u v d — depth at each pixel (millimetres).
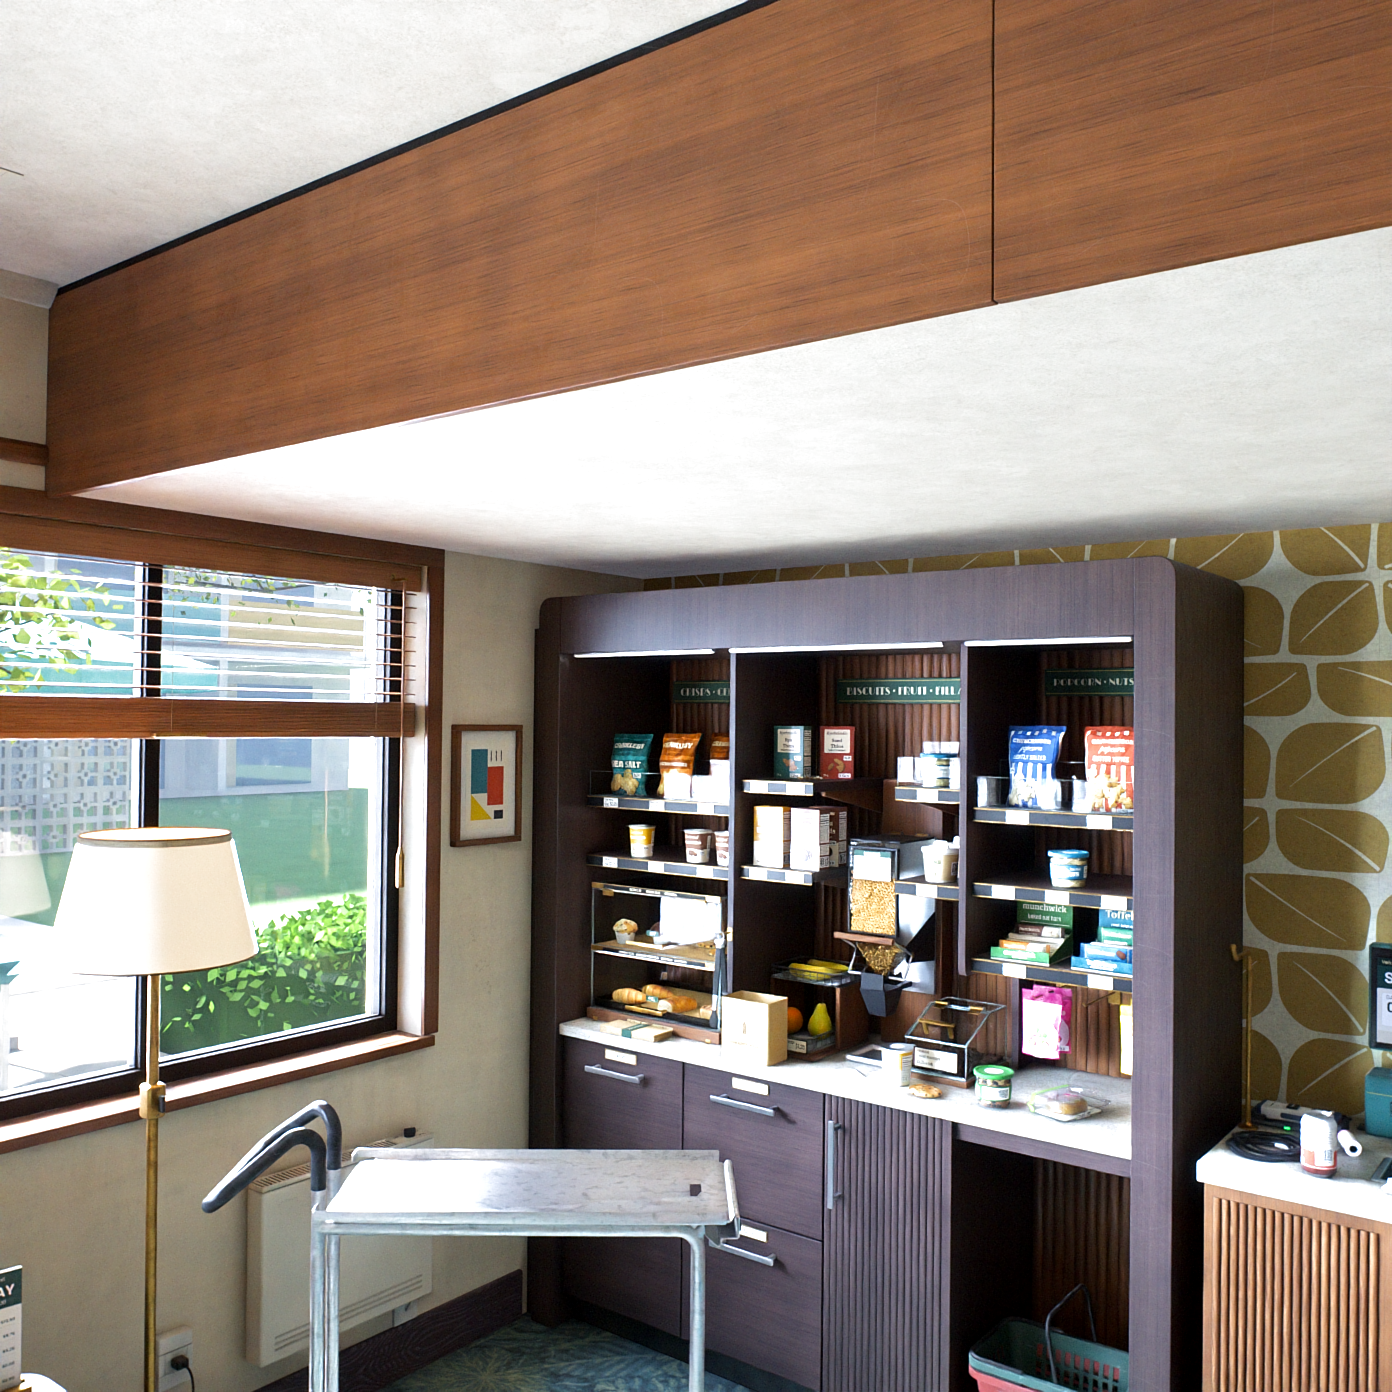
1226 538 3168
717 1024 3453
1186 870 2755
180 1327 2970
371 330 2055
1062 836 3379
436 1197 2418
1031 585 2904
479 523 3124
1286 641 3077
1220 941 2962
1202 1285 2852
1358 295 1392
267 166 2127
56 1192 2753
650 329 1692
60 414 2700
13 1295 1962
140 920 2419
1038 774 3078
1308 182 1195
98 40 1727
